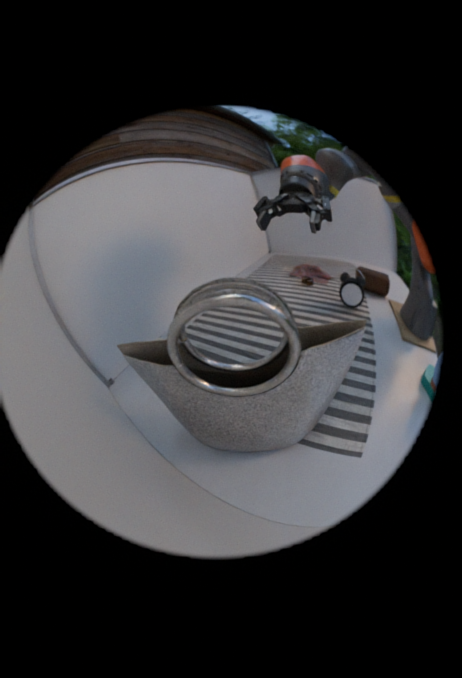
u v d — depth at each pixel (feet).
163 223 1.919
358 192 1.573
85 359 1.468
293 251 4.190
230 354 1.727
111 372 1.817
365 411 0.768
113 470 0.293
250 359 1.601
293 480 0.636
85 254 1.251
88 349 1.530
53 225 0.738
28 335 0.315
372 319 1.433
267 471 0.757
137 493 0.257
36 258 0.694
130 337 1.982
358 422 0.739
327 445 0.738
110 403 1.162
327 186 0.681
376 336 1.231
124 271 1.717
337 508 0.247
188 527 0.185
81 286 1.326
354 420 0.771
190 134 1.449
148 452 0.809
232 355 1.708
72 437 0.252
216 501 0.573
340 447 0.673
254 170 3.415
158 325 2.300
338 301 1.914
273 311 0.405
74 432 0.287
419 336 0.742
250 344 1.764
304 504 0.436
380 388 0.821
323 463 0.645
